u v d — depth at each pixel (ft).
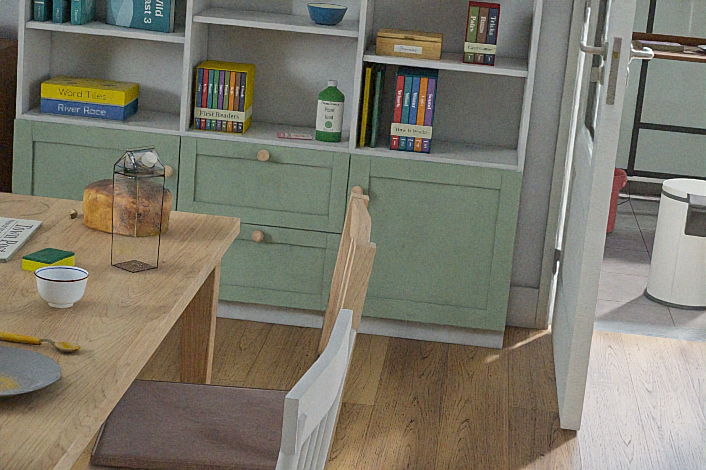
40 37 16.003
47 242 9.269
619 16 12.760
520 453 13.132
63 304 8.034
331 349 6.633
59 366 6.961
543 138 16.221
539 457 13.080
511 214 15.295
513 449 13.207
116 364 7.274
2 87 15.885
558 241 16.440
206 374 10.262
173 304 8.273
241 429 9.171
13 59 16.154
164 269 8.917
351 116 15.287
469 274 15.515
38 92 16.145
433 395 14.352
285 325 16.038
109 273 8.741
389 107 16.197
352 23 15.766
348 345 7.186
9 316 7.835
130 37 15.364
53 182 15.724
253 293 15.769
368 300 15.663
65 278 8.191
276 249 15.657
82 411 6.656
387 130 16.259
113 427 9.061
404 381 14.662
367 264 8.403
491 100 16.070
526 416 14.021
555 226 16.383
